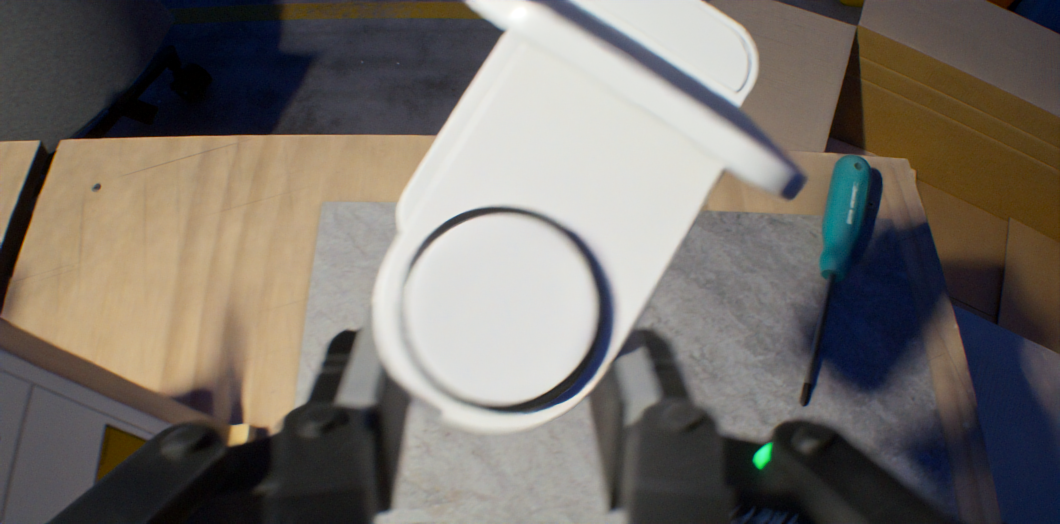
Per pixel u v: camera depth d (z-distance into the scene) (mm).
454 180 123
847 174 535
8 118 833
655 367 131
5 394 312
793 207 558
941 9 1409
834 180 541
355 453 100
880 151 1585
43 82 838
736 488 102
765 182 114
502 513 440
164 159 556
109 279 504
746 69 209
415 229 123
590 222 125
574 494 448
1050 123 1304
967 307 1439
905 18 1381
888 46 1363
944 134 1460
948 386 492
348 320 496
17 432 314
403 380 122
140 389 389
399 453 133
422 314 120
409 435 461
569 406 124
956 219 1546
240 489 99
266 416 463
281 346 487
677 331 503
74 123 925
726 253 534
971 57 1341
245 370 477
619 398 115
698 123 111
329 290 506
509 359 121
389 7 1777
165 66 1509
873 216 559
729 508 83
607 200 125
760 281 524
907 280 530
